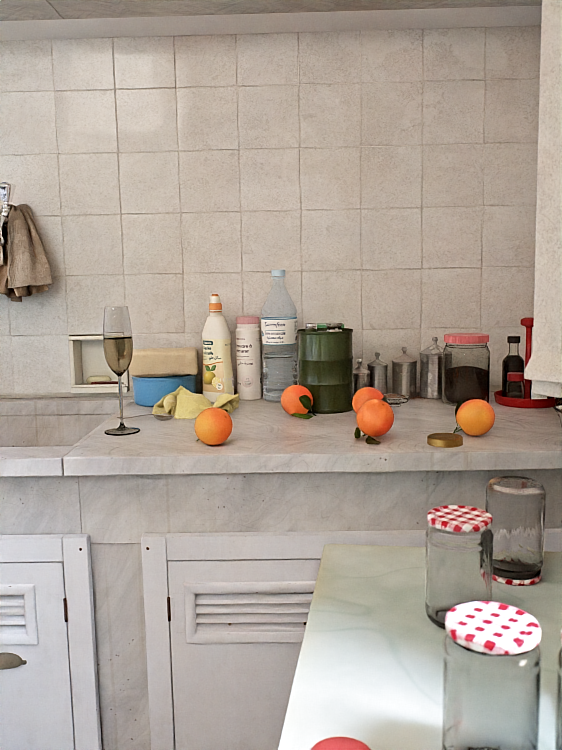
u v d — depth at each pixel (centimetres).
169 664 132.3
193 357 174.0
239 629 130.8
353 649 91.0
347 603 103.7
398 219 180.4
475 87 175.8
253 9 167.5
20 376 187.7
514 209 179.5
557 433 135.8
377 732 74.4
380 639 93.3
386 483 129.0
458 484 128.8
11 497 131.2
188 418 156.9
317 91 176.7
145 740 137.0
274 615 130.9
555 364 89.7
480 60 175.0
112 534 131.4
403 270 182.0
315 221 180.9
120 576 132.8
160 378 170.0
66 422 183.0
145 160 179.8
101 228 182.2
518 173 178.3
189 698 133.1
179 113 178.1
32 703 133.9
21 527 131.9
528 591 106.5
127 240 182.5
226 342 174.2
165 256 182.9
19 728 134.6
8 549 130.0
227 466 124.9
